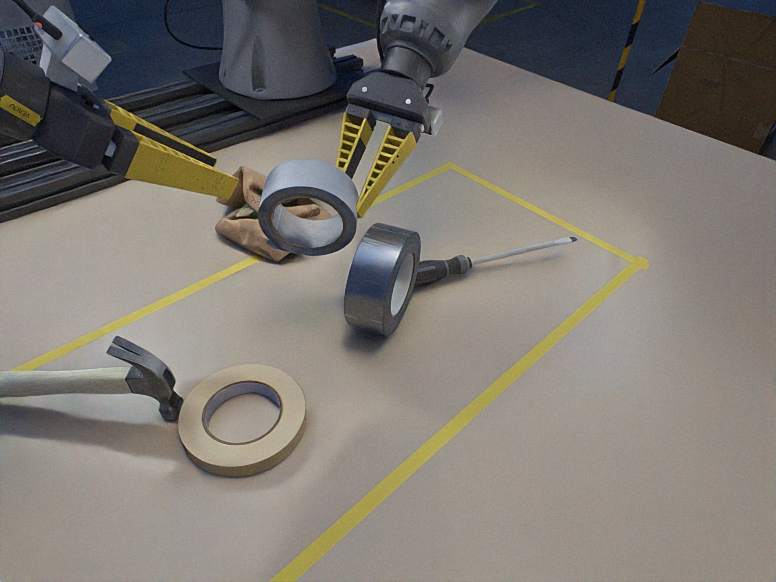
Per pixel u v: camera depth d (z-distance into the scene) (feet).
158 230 2.806
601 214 3.091
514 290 2.591
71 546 1.664
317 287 2.546
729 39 7.643
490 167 3.422
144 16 12.117
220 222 2.715
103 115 1.423
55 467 1.845
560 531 1.759
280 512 1.762
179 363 2.185
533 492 1.851
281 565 1.646
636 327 2.446
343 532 1.724
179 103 3.573
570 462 1.940
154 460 1.877
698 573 1.687
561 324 2.438
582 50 11.816
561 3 14.301
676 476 1.920
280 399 2.002
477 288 2.590
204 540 1.690
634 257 2.814
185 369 2.165
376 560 1.668
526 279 2.653
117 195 3.017
